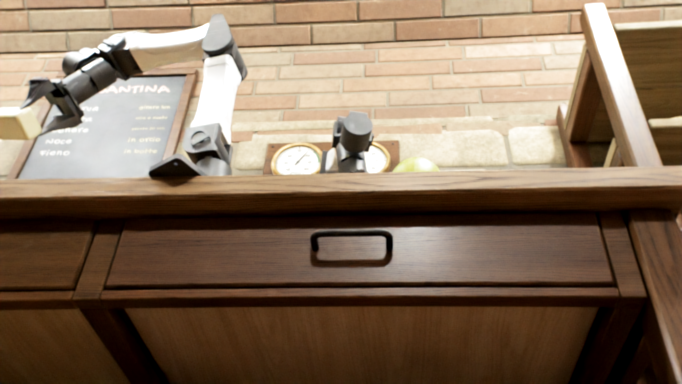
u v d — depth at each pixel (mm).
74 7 2404
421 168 1086
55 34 2427
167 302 972
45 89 1308
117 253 1017
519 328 1037
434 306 950
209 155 1124
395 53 2293
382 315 1027
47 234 1052
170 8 2377
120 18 2397
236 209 1042
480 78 2176
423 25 2316
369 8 2320
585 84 1724
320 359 1144
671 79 1759
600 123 1883
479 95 2128
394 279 949
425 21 2314
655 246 948
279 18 2352
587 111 1792
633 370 1063
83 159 2060
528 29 2292
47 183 1060
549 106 2066
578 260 946
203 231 1032
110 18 2404
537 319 1014
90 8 2403
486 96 2118
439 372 1161
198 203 1034
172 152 2037
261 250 1000
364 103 2142
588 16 1693
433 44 2309
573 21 2275
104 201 1040
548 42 2271
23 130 1280
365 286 951
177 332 1093
